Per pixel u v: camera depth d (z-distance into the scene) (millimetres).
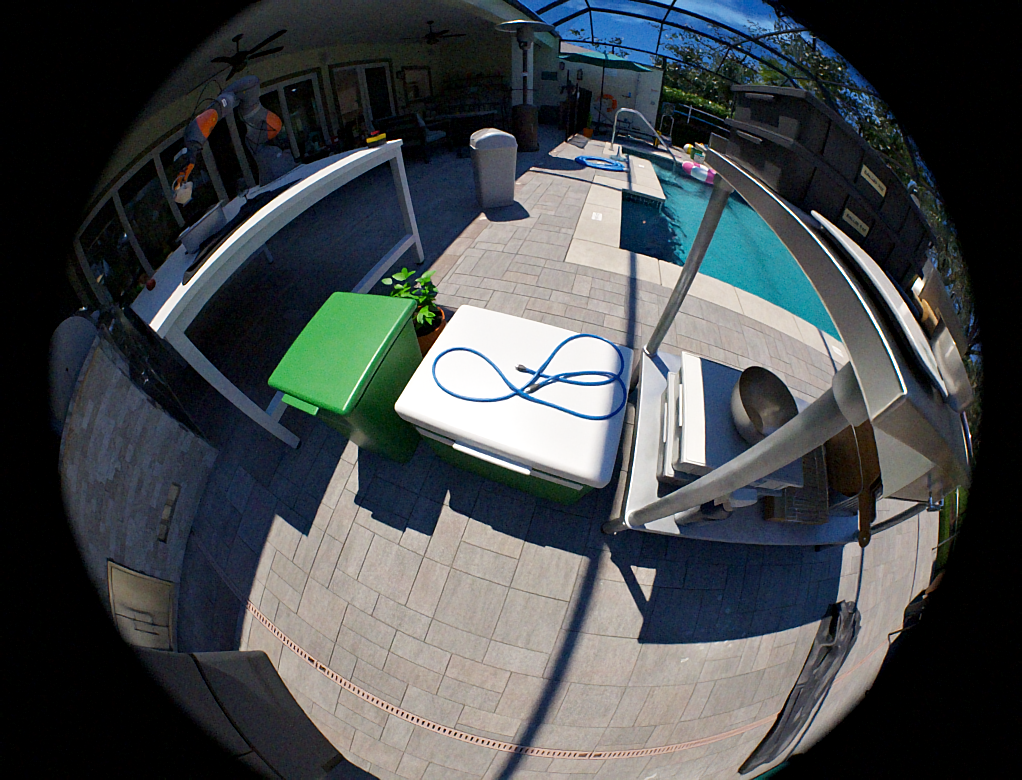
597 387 655
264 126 668
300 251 1910
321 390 561
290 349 632
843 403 125
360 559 766
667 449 631
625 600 701
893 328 82
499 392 650
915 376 56
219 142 2774
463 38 3684
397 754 315
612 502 884
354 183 2962
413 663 580
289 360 611
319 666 506
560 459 564
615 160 3270
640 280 1528
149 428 494
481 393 648
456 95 4037
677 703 436
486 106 4677
